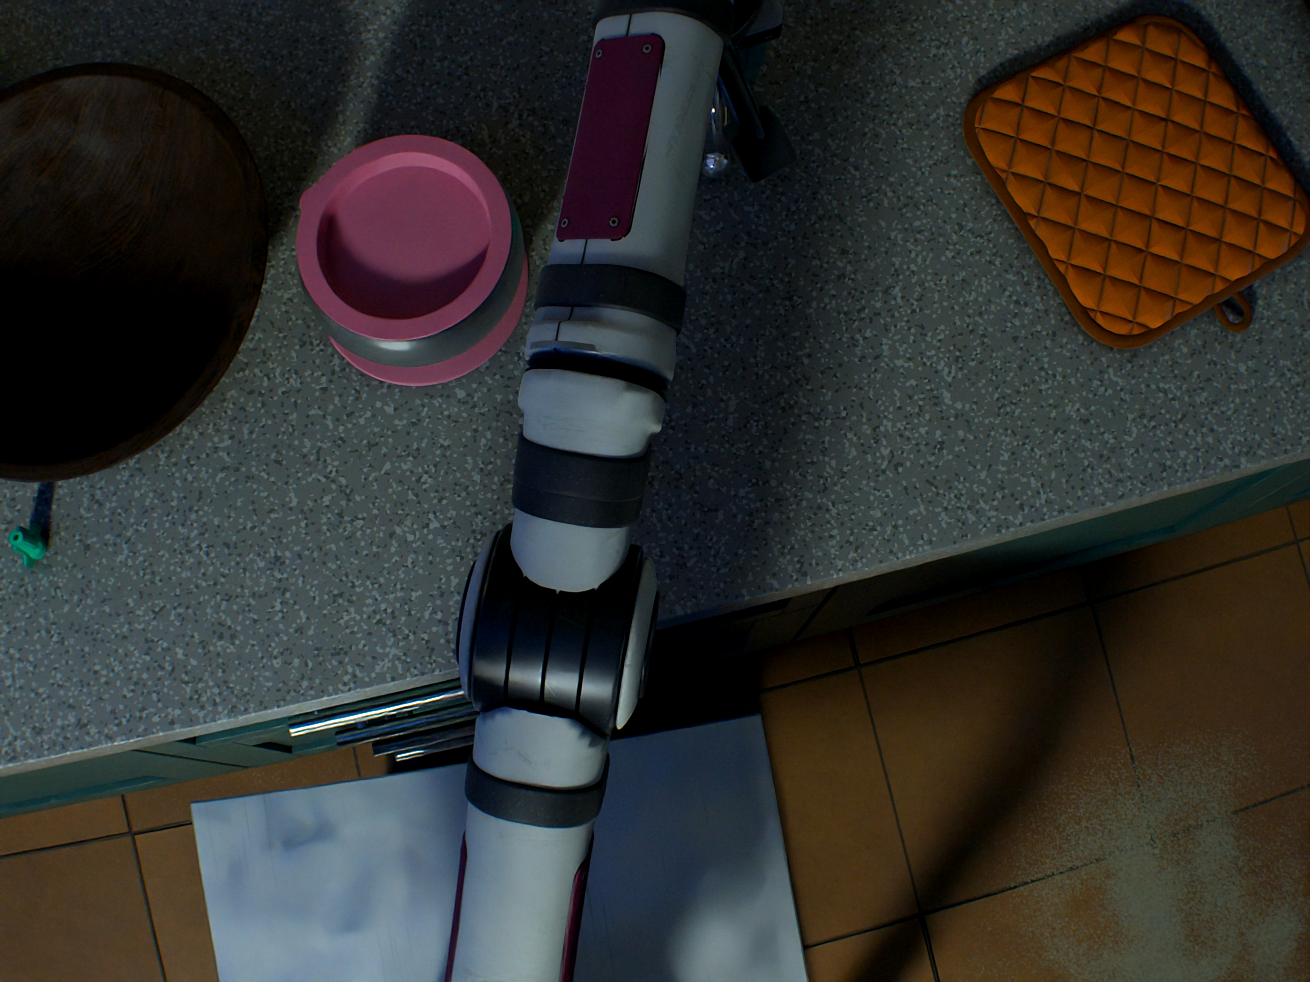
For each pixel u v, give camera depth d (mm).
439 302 774
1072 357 837
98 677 781
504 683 520
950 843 1653
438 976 915
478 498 810
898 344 836
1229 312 846
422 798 943
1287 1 902
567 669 515
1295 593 1730
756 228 851
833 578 807
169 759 1259
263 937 917
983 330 839
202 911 1613
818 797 1664
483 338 797
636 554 536
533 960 543
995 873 1645
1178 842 1656
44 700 777
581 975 917
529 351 522
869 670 1700
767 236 850
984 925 1631
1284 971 1617
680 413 824
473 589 522
